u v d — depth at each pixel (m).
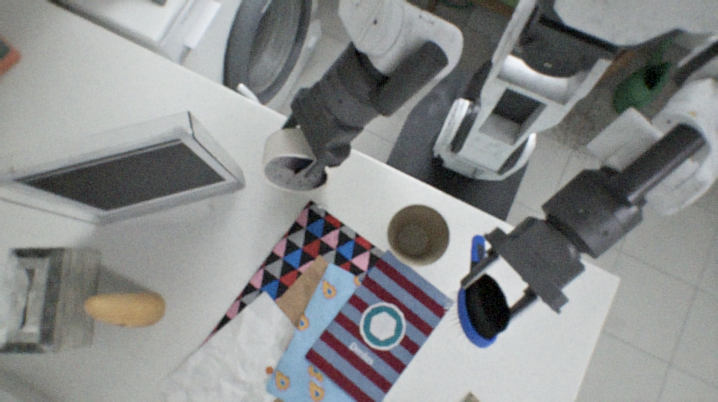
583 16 0.544
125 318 0.625
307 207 0.749
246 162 0.771
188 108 0.791
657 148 0.460
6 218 0.751
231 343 0.709
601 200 0.490
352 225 0.750
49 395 0.697
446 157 1.183
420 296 0.726
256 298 0.724
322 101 0.577
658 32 0.513
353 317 0.716
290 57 1.490
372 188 0.763
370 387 0.698
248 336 0.711
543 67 0.770
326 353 0.704
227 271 0.735
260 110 0.790
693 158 0.530
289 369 0.699
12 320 0.619
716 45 0.597
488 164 1.051
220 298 0.726
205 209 0.755
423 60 0.456
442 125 1.558
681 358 1.570
